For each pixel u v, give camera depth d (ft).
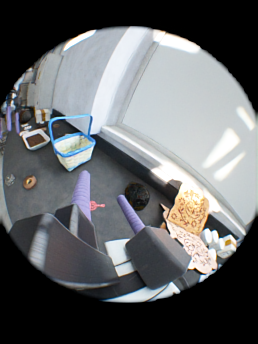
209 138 1.099
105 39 0.374
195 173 1.433
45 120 1.864
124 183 1.378
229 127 0.770
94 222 0.771
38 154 1.020
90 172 1.275
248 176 0.678
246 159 0.669
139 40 0.444
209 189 1.349
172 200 1.437
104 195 1.083
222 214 0.911
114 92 1.186
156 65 0.919
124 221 0.905
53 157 1.147
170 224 0.741
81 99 1.107
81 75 0.882
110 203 1.028
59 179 0.950
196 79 0.733
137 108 1.557
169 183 1.394
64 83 1.598
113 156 1.702
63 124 2.120
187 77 0.801
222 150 1.009
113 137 1.511
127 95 1.455
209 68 0.438
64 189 0.892
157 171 1.442
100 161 1.552
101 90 0.965
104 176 1.329
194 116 1.103
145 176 1.525
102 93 1.022
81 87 0.998
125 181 1.420
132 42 0.455
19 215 0.345
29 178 0.666
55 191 0.810
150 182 1.524
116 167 1.598
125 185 1.354
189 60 0.554
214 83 0.569
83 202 0.181
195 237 0.626
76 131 2.005
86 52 0.589
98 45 0.469
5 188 0.353
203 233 0.753
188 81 0.837
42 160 0.995
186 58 0.554
